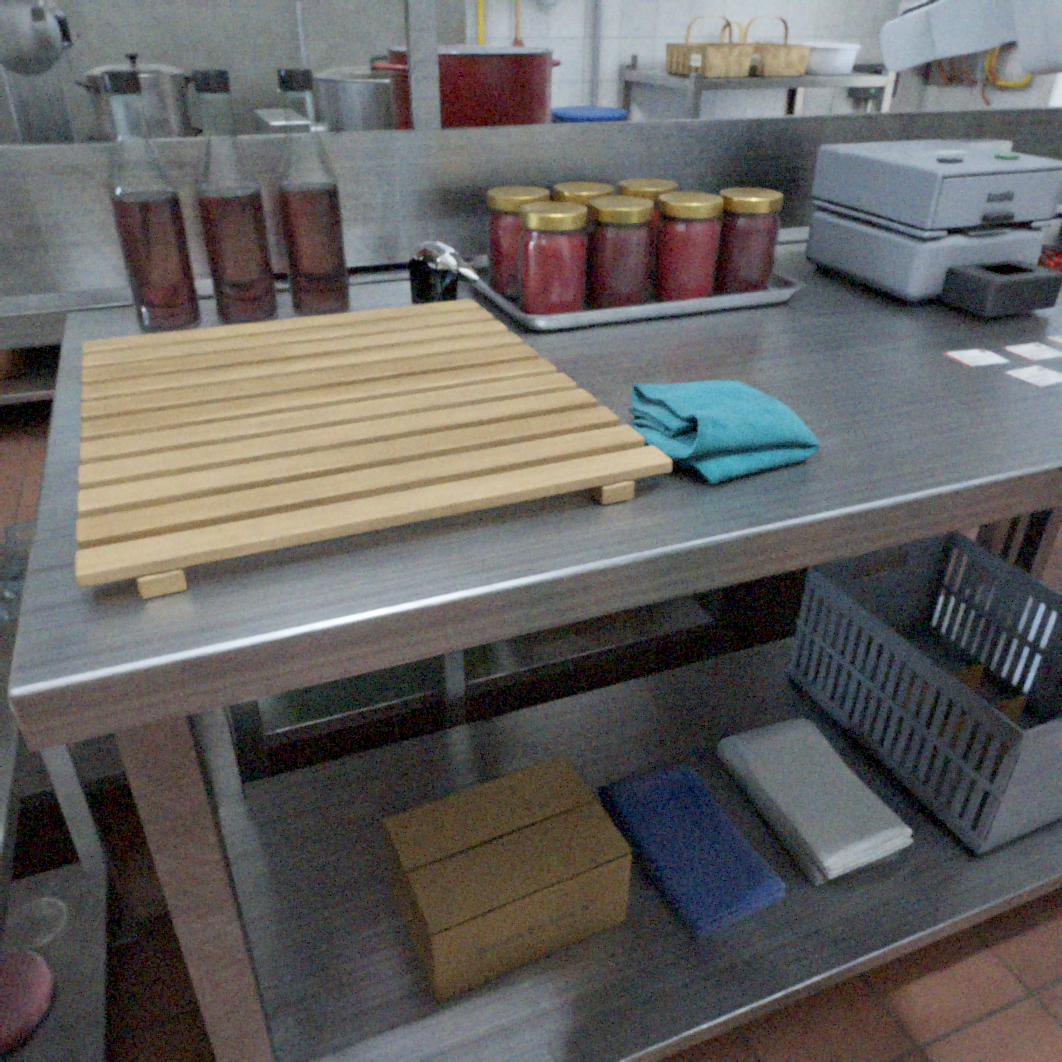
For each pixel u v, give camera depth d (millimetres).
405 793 1256
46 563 515
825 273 1091
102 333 869
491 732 1363
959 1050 1152
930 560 1485
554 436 630
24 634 458
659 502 586
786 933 1073
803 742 1267
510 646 1545
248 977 649
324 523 510
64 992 1049
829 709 1391
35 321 938
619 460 585
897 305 977
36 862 1387
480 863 1002
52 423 685
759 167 1152
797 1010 1196
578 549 534
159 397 669
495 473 581
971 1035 1169
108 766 1294
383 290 1007
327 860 1157
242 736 1334
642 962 1038
